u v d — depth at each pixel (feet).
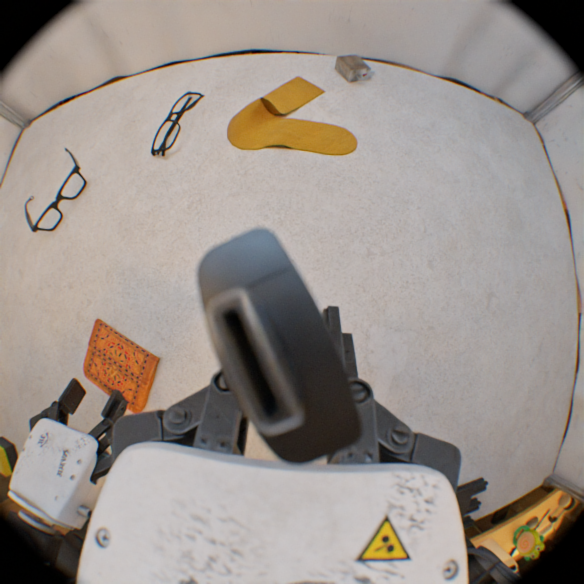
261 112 0.956
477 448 0.922
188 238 0.982
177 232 0.984
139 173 1.007
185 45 0.961
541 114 0.991
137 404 0.890
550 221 1.045
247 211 0.996
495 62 0.824
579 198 0.931
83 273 0.960
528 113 1.071
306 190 1.009
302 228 0.994
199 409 0.244
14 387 0.886
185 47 0.978
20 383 0.892
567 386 0.954
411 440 0.220
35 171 1.009
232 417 0.224
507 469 0.906
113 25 0.636
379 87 1.082
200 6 0.706
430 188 1.027
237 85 1.063
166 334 0.947
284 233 0.991
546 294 1.000
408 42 0.927
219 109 1.045
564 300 1.001
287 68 1.081
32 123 1.053
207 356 0.944
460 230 1.012
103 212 0.988
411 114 1.068
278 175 1.013
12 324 0.922
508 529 1.426
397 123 1.058
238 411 0.230
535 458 0.910
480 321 0.977
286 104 1.042
